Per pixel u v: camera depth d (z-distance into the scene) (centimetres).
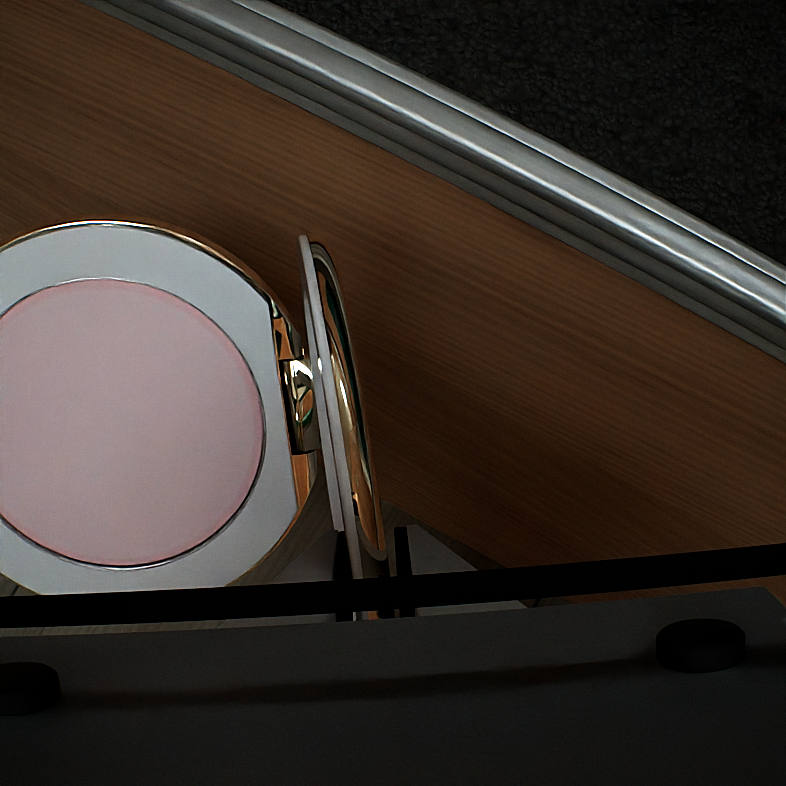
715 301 22.2
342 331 18.9
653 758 7.3
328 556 19.4
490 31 23.1
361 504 18.2
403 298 30.1
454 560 18.6
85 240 23.7
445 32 23.0
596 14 23.3
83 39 26.8
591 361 28.0
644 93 22.9
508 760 7.5
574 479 34.5
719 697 8.1
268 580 44.9
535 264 25.6
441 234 26.5
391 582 8.0
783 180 22.5
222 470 25.6
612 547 37.6
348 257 29.7
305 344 36.1
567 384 29.6
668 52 23.2
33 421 25.0
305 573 18.4
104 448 25.3
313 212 28.6
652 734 7.6
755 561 8.2
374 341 33.3
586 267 24.6
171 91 27.0
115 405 25.0
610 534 36.8
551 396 30.6
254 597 8.1
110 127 30.1
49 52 28.2
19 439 25.1
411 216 26.5
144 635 10.0
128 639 9.9
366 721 8.2
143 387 24.9
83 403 24.9
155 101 27.7
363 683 8.8
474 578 8.0
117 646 9.8
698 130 22.7
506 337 29.1
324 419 25.0
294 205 28.8
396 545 20.4
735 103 22.9
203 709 8.5
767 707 7.8
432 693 8.6
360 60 22.6
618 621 9.6
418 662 9.1
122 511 25.8
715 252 21.8
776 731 7.5
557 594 8.5
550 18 23.3
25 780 7.5
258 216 30.3
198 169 29.7
